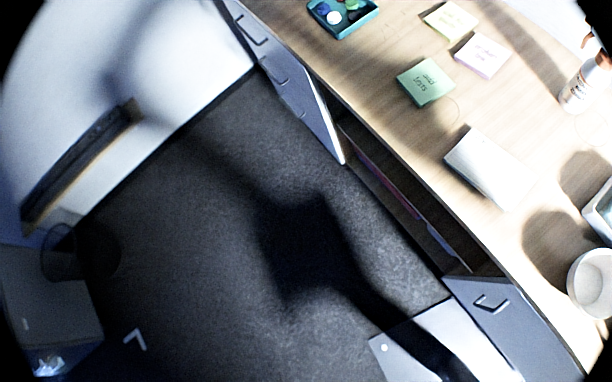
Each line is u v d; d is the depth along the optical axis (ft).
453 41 1.717
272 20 2.134
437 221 2.494
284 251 4.304
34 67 2.932
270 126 4.929
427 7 1.828
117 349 4.595
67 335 3.892
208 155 5.103
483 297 2.041
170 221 4.954
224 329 4.226
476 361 3.284
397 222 4.003
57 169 3.911
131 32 3.451
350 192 4.280
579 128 1.399
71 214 5.060
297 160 4.635
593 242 1.252
